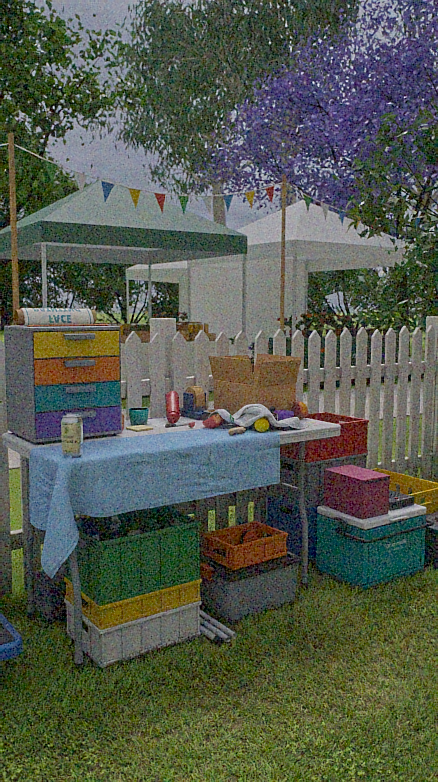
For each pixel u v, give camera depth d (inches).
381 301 262.46
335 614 101.76
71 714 76.67
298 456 121.39
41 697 79.66
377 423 150.36
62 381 90.67
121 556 86.78
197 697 80.82
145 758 69.14
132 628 89.04
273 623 99.91
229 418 101.15
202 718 76.03
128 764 68.90
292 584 105.52
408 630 96.96
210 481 91.78
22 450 90.79
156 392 116.83
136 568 88.52
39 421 89.37
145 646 90.50
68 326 93.24
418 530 117.26
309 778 66.32
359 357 144.95
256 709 77.98
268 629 97.67
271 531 108.46
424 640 94.90
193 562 93.69
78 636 85.71
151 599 90.31
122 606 87.60
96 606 86.38
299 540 122.68
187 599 93.78
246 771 67.59
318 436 103.16
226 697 80.83
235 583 98.59
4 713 77.13
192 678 84.97
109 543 85.50
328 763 68.62
